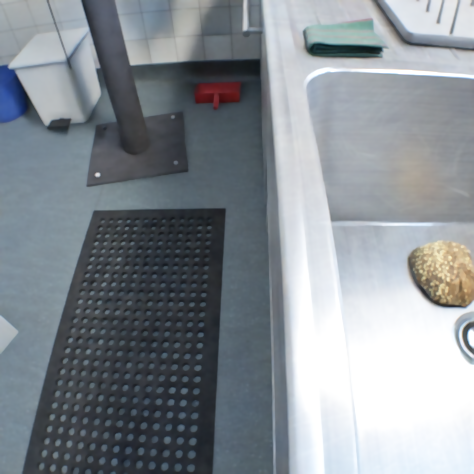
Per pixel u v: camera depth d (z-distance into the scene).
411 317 0.536
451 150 0.522
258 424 1.032
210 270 1.345
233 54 2.031
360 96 0.467
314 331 0.240
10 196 1.655
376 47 0.459
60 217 1.554
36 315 1.275
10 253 1.450
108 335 1.209
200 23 1.892
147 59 2.062
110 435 1.014
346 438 0.199
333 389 0.217
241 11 1.836
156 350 1.172
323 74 0.442
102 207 1.575
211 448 0.994
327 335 0.238
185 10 1.836
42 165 1.773
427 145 0.518
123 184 1.653
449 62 0.460
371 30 0.480
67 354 1.171
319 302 0.253
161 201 1.577
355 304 0.555
